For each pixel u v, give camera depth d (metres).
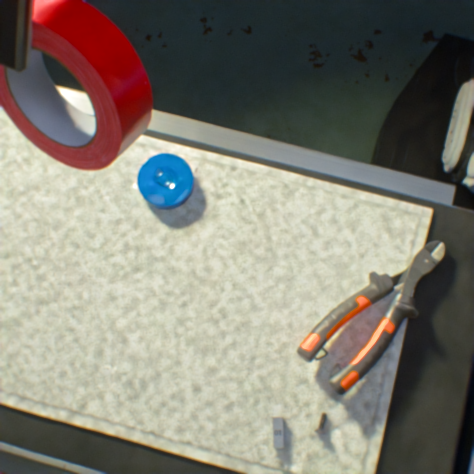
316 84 1.817
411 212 0.749
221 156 0.766
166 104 1.809
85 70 0.345
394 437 0.700
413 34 1.847
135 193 0.757
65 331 0.724
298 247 0.741
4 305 0.731
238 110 1.803
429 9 1.864
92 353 0.719
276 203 0.753
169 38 1.852
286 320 0.724
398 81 1.816
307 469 0.690
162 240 0.745
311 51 1.839
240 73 1.827
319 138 1.782
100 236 0.747
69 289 0.734
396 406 0.707
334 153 1.773
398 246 0.740
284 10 1.868
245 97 1.811
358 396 0.705
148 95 0.372
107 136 0.371
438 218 0.752
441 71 1.638
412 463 0.694
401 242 0.742
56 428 0.706
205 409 0.704
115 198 0.757
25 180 0.763
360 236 0.743
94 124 0.407
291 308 0.727
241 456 0.693
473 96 1.443
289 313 0.725
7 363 0.717
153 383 0.711
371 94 1.809
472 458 0.833
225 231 0.746
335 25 1.856
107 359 0.717
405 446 0.698
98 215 0.753
